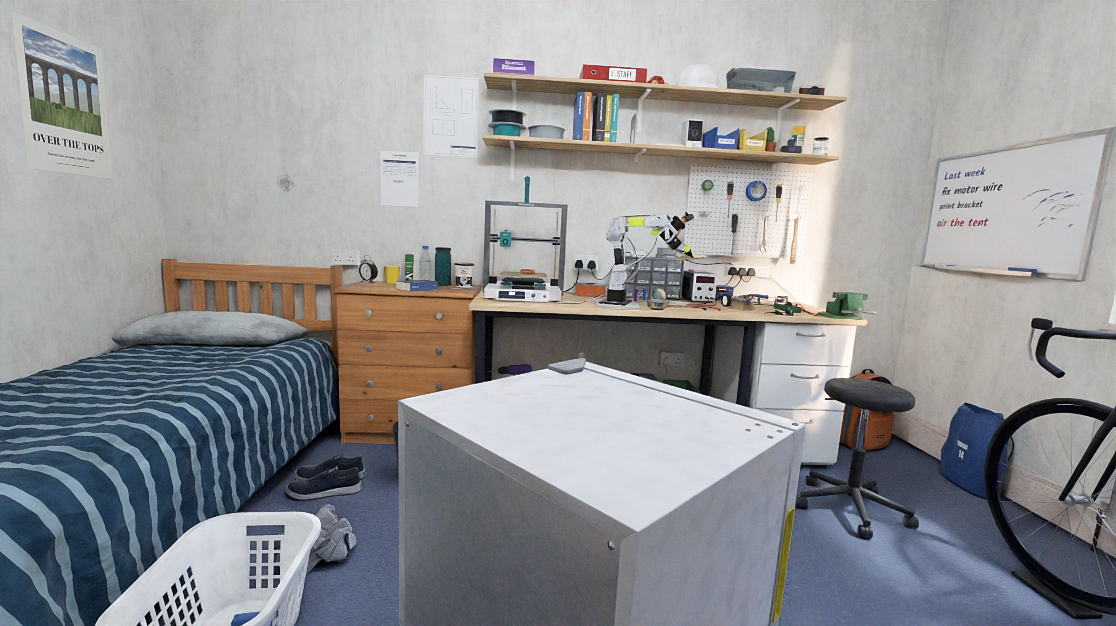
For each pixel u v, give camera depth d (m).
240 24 2.647
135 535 1.292
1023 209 2.352
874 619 1.550
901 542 1.968
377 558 1.729
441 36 2.708
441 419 0.743
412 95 2.749
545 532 0.581
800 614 1.558
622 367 3.063
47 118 2.082
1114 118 1.996
